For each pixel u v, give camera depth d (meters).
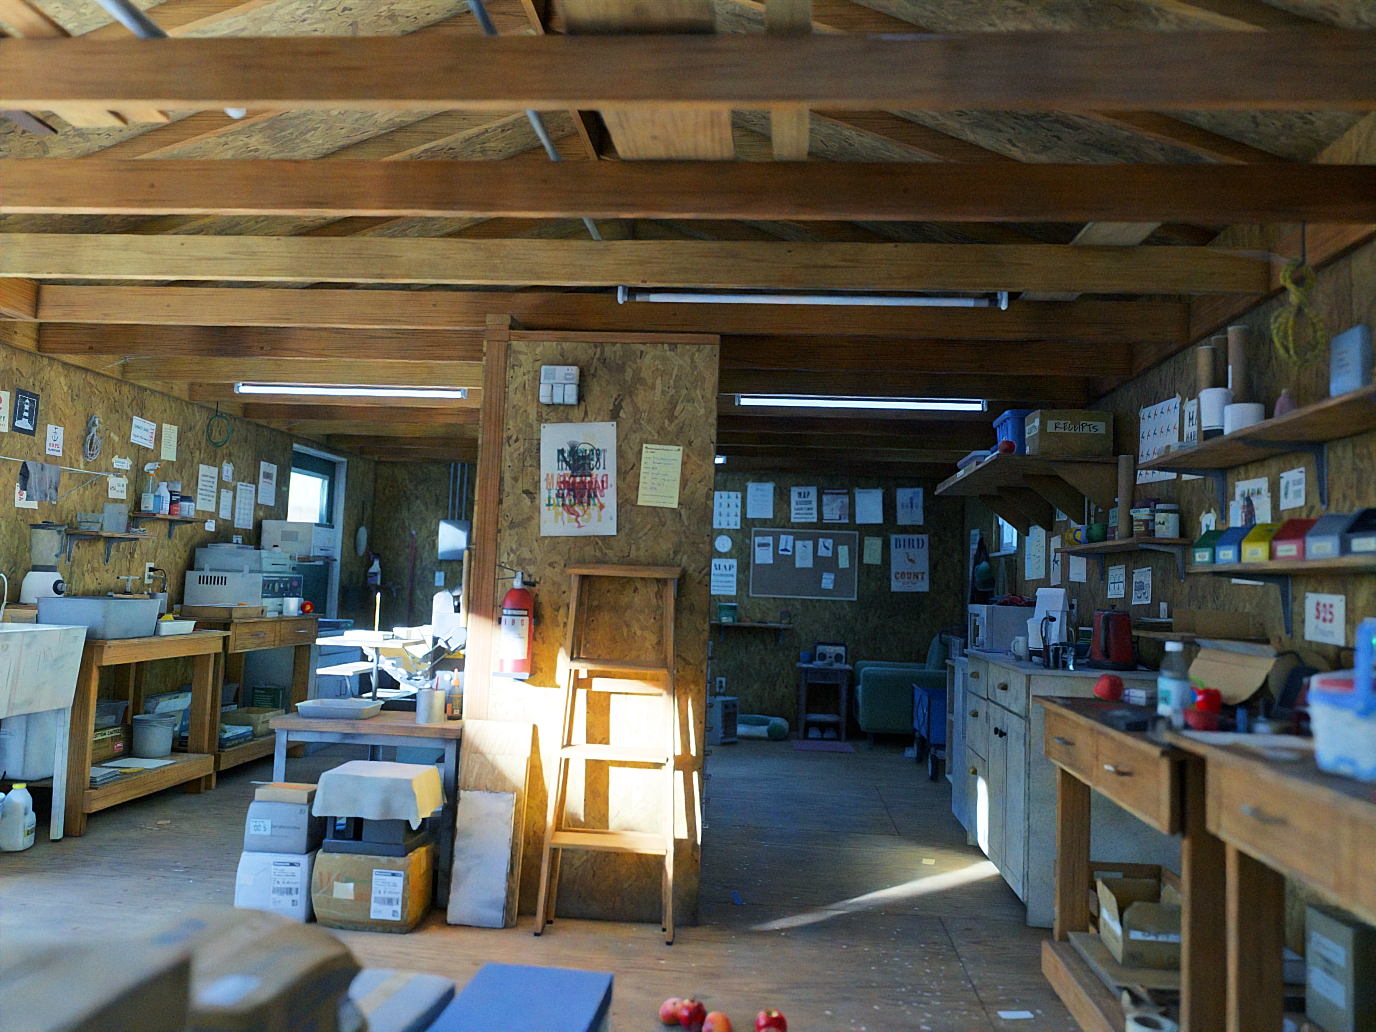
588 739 3.547
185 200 2.744
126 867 3.891
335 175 2.715
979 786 4.455
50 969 1.086
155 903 3.492
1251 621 3.222
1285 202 2.506
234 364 5.276
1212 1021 2.055
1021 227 4.287
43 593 4.593
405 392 5.243
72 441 5.021
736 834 4.787
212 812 4.812
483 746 3.544
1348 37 1.921
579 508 3.612
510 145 5.096
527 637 3.504
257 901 3.347
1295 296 2.522
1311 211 2.499
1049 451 4.500
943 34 1.985
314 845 3.430
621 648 3.563
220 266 3.372
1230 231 3.475
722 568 8.452
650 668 3.414
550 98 2.041
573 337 3.667
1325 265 2.830
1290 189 2.508
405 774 3.386
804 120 2.386
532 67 2.049
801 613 8.377
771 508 8.456
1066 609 4.475
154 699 5.461
